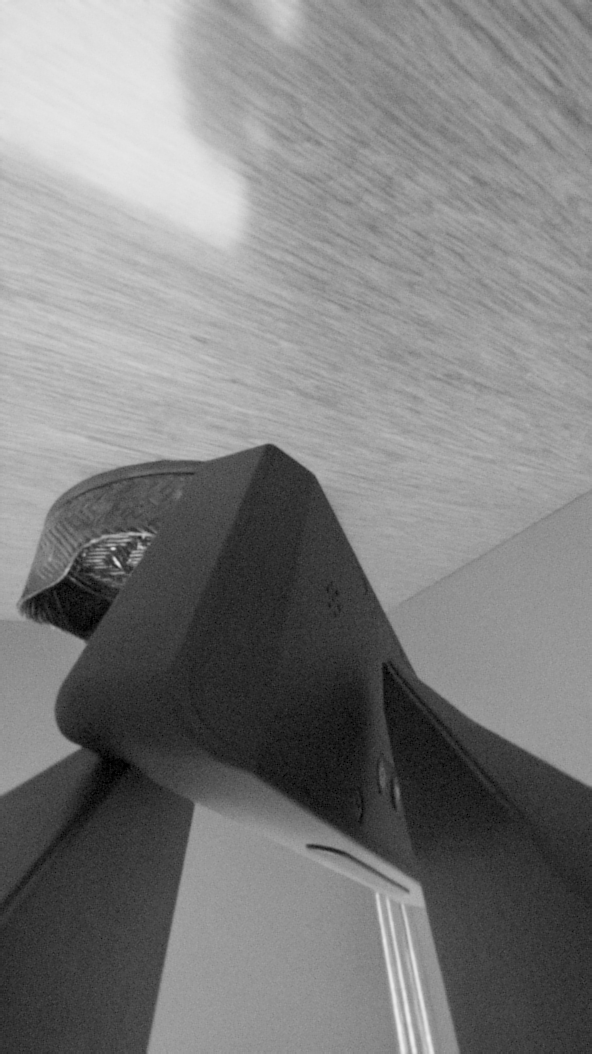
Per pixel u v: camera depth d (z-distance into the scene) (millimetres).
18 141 149
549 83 149
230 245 184
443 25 135
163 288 197
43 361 224
